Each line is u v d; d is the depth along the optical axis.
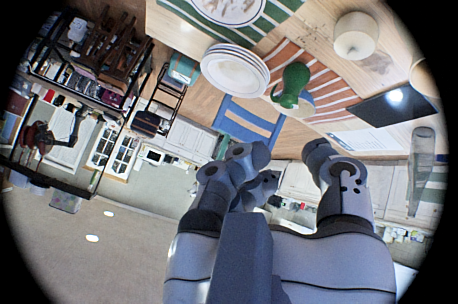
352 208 0.089
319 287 0.061
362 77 0.514
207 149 4.501
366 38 0.325
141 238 3.078
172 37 0.656
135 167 4.217
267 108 2.589
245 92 0.724
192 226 0.100
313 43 0.476
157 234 3.552
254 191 0.150
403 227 2.063
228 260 0.055
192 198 4.982
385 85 0.501
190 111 3.881
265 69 0.593
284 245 0.072
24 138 1.727
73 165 4.107
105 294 1.513
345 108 0.675
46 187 1.838
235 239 0.060
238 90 0.736
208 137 4.512
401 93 0.486
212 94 2.781
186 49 0.700
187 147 4.340
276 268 0.066
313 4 0.374
